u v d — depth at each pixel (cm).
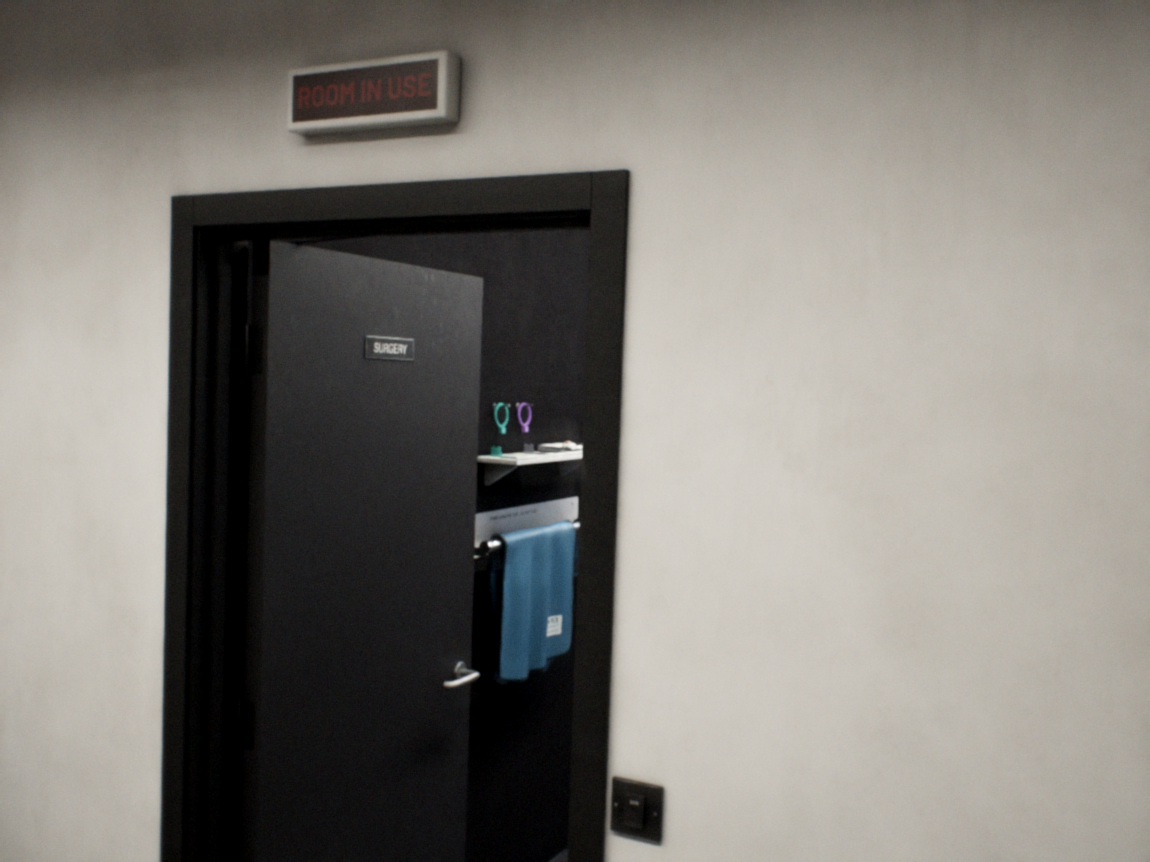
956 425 151.8
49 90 234.6
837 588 160.0
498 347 349.8
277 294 227.9
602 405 175.2
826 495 160.4
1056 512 146.3
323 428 243.3
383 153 195.0
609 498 175.1
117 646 229.7
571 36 177.4
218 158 213.0
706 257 167.9
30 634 242.3
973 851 152.3
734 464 166.7
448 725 296.4
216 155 213.3
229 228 212.1
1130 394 141.9
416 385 274.4
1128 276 141.6
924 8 152.2
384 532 265.7
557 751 399.4
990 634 150.5
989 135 148.8
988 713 150.9
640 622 174.6
